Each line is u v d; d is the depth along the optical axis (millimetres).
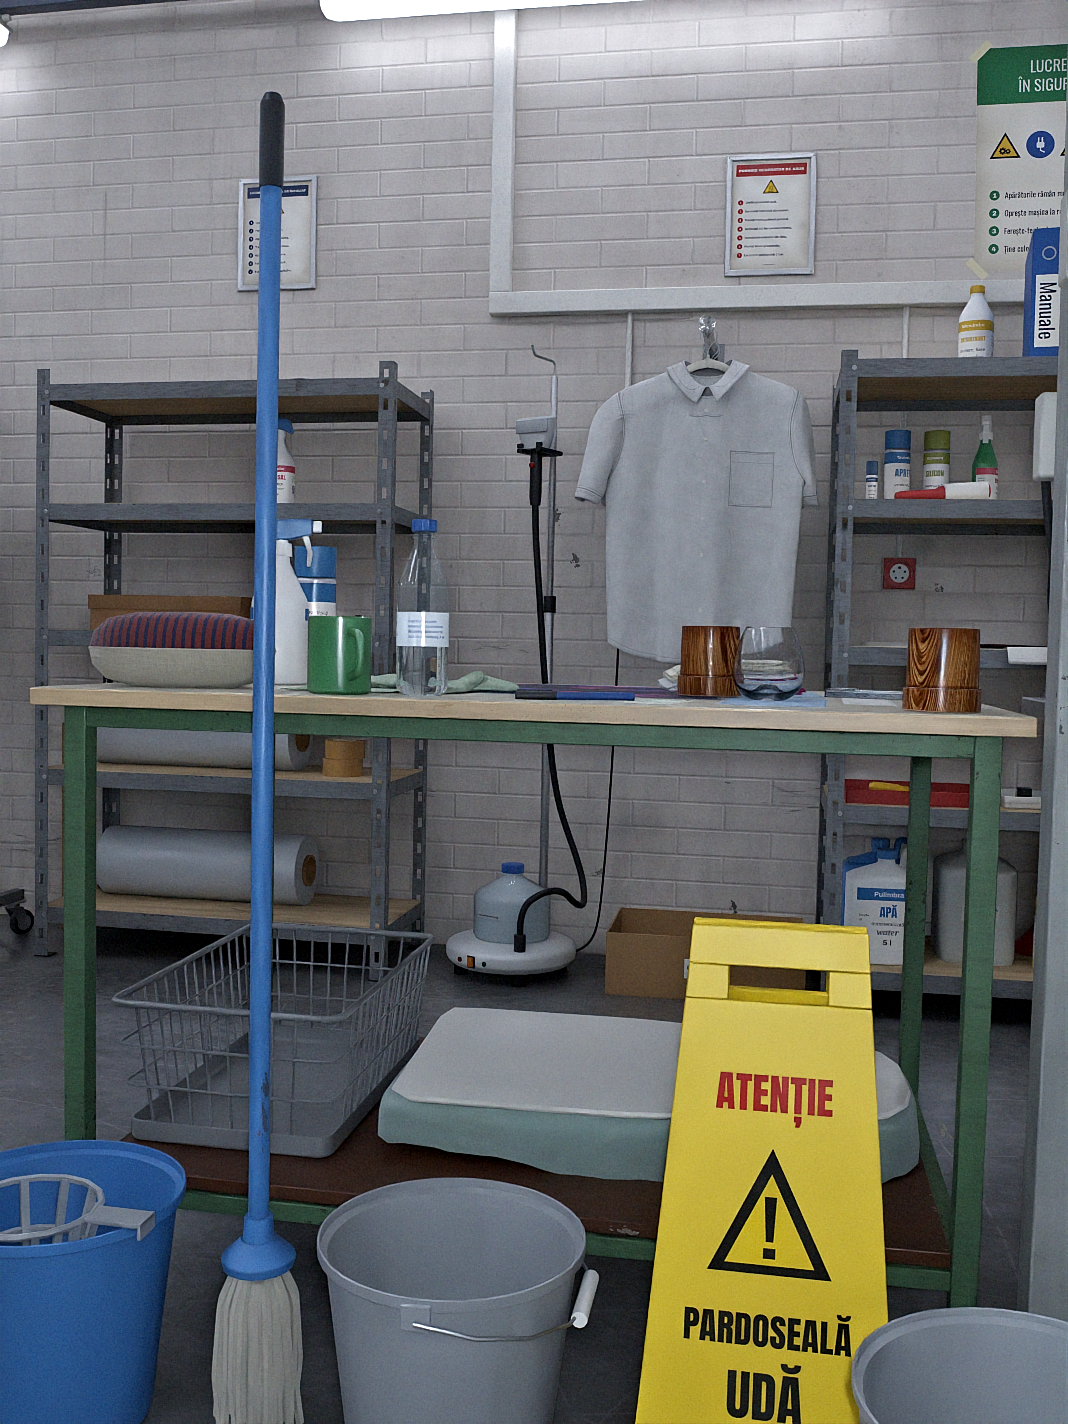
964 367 2957
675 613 3246
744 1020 1297
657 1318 1272
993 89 3363
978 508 2966
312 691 1575
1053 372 2922
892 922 3108
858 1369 1028
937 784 3270
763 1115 1281
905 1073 2042
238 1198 1606
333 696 1521
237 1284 1390
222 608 3505
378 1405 1249
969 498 3041
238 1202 1606
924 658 1449
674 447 3246
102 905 3509
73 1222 1328
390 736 1541
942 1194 1660
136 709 1600
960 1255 1444
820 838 3501
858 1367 1030
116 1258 1339
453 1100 1672
